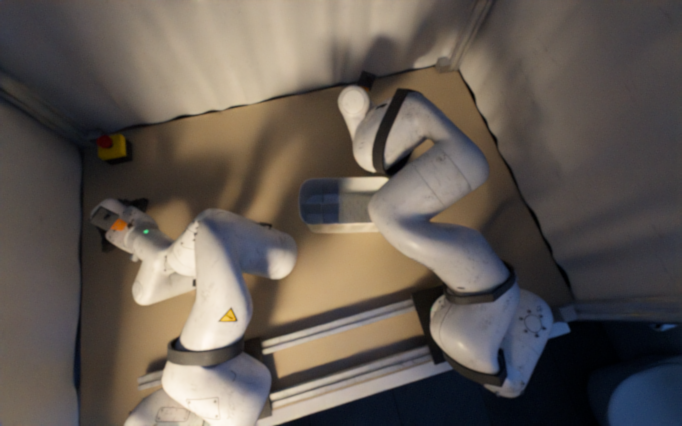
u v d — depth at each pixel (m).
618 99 0.585
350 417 1.474
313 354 0.752
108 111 0.892
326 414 1.477
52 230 0.764
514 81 0.835
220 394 0.385
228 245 0.401
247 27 0.760
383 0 0.789
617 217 0.646
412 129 0.430
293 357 0.749
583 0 0.604
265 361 0.745
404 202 0.390
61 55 0.707
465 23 0.903
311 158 0.936
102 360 0.741
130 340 0.757
